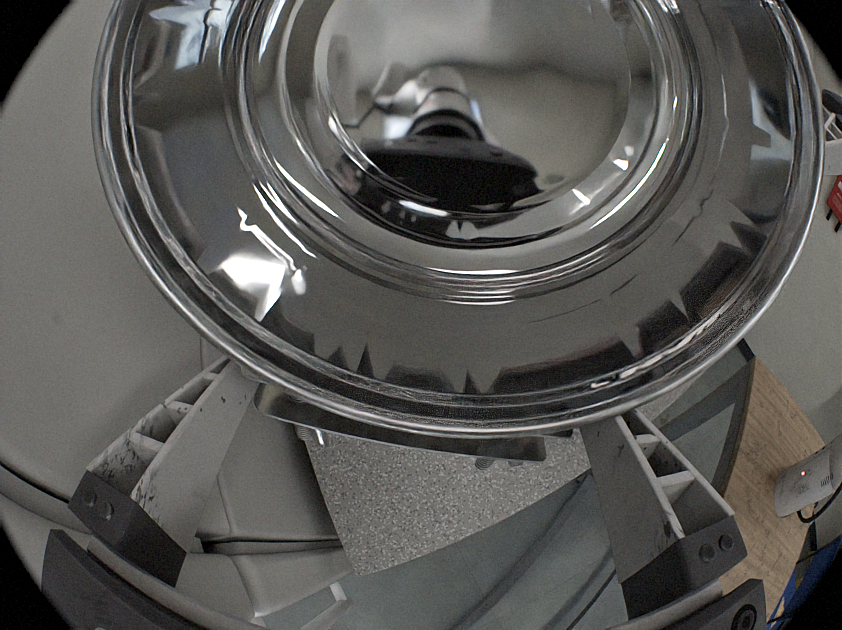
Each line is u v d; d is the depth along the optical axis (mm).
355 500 337
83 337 93
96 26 53
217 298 67
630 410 70
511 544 1022
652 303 82
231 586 124
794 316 1027
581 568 938
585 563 949
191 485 57
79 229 96
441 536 316
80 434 72
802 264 906
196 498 58
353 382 79
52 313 71
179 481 53
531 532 1045
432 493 345
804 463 215
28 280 54
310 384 73
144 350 151
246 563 162
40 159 53
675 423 640
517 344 96
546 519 1072
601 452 76
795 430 313
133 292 152
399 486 349
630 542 52
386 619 841
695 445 1189
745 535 235
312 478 465
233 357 65
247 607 123
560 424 74
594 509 1079
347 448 372
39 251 62
